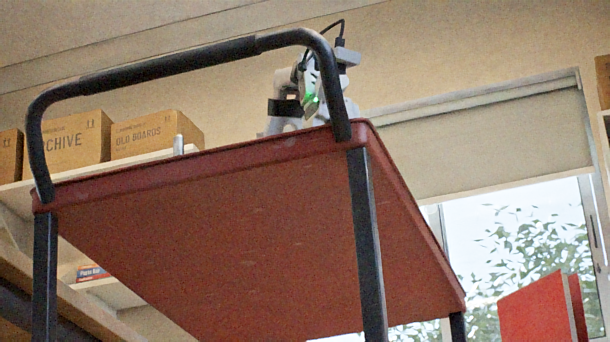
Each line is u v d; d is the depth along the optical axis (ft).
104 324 6.150
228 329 6.369
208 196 4.839
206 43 15.410
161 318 13.890
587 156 13.320
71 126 14.328
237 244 5.313
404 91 14.192
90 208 4.864
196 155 4.723
